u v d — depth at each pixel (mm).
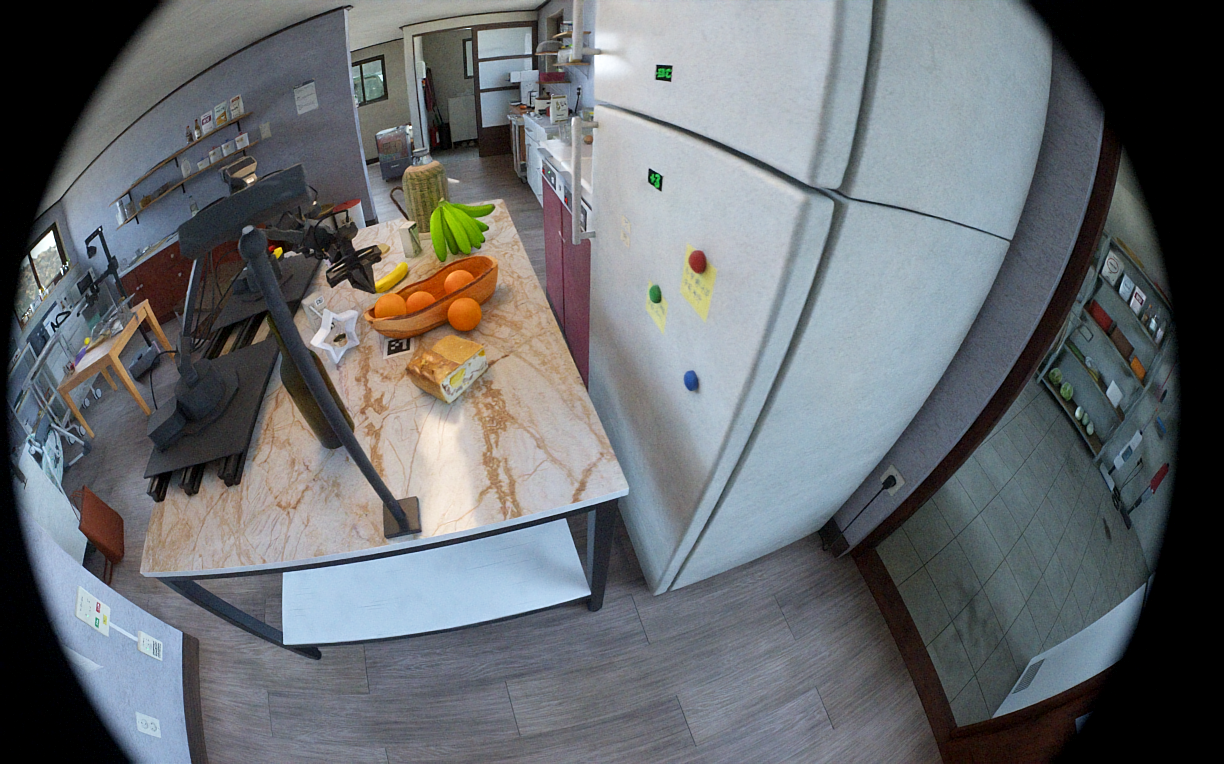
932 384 753
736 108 368
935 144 288
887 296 460
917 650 951
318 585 937
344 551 511
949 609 1034
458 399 734
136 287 1973
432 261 1123
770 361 482
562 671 1035
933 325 562
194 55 921
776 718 892
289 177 218
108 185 1318
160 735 333
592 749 862
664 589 1141
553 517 628
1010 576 1048
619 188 784
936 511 1361
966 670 827
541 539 1109
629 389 1010
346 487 590
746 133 370
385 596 950
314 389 346
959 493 1412
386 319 778
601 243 989
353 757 736
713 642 1094
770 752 812
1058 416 1782
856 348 525
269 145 2281
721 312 530
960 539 1243
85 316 1762
